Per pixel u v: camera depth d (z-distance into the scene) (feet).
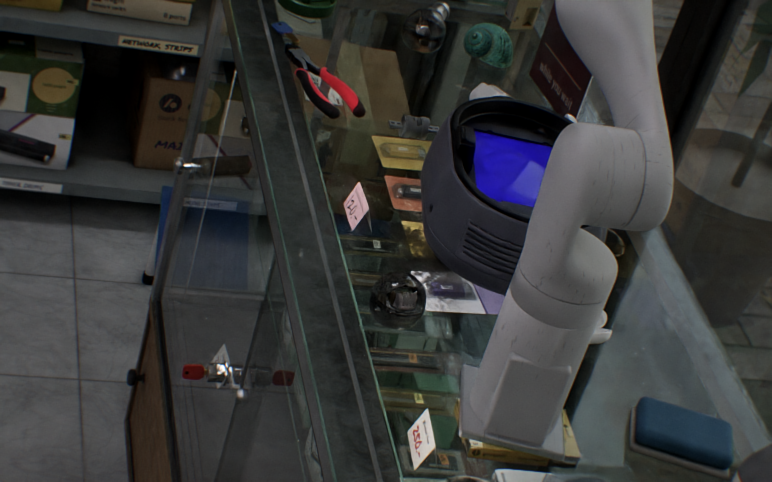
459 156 6.040
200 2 10.641
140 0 10.162
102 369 9.838
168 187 10.241
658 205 4.778
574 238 4.804
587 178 4.698
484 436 5.233
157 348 8.364
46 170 10.682
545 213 4.878
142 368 8.902
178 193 8.264
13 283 10.286
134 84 11.165
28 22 9.888
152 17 10.246
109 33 10.031
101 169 10.853
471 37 7.377
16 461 9.045
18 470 8.994
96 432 9.386
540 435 5.246
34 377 9.631
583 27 5.013
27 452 9.122
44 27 9.927
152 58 10.757
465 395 5.374
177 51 10.190
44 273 10.445
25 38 10.350
